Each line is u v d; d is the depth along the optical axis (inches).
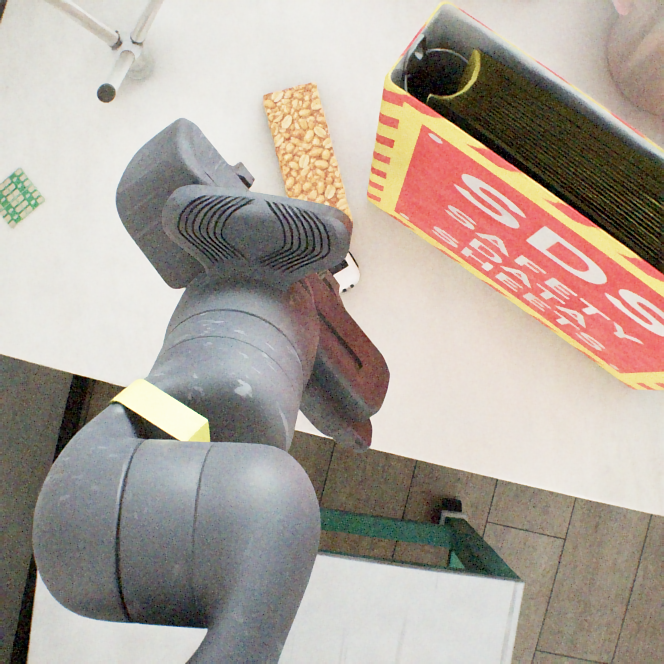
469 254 28.04
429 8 30.98
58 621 36.91
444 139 19.39
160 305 30.48
